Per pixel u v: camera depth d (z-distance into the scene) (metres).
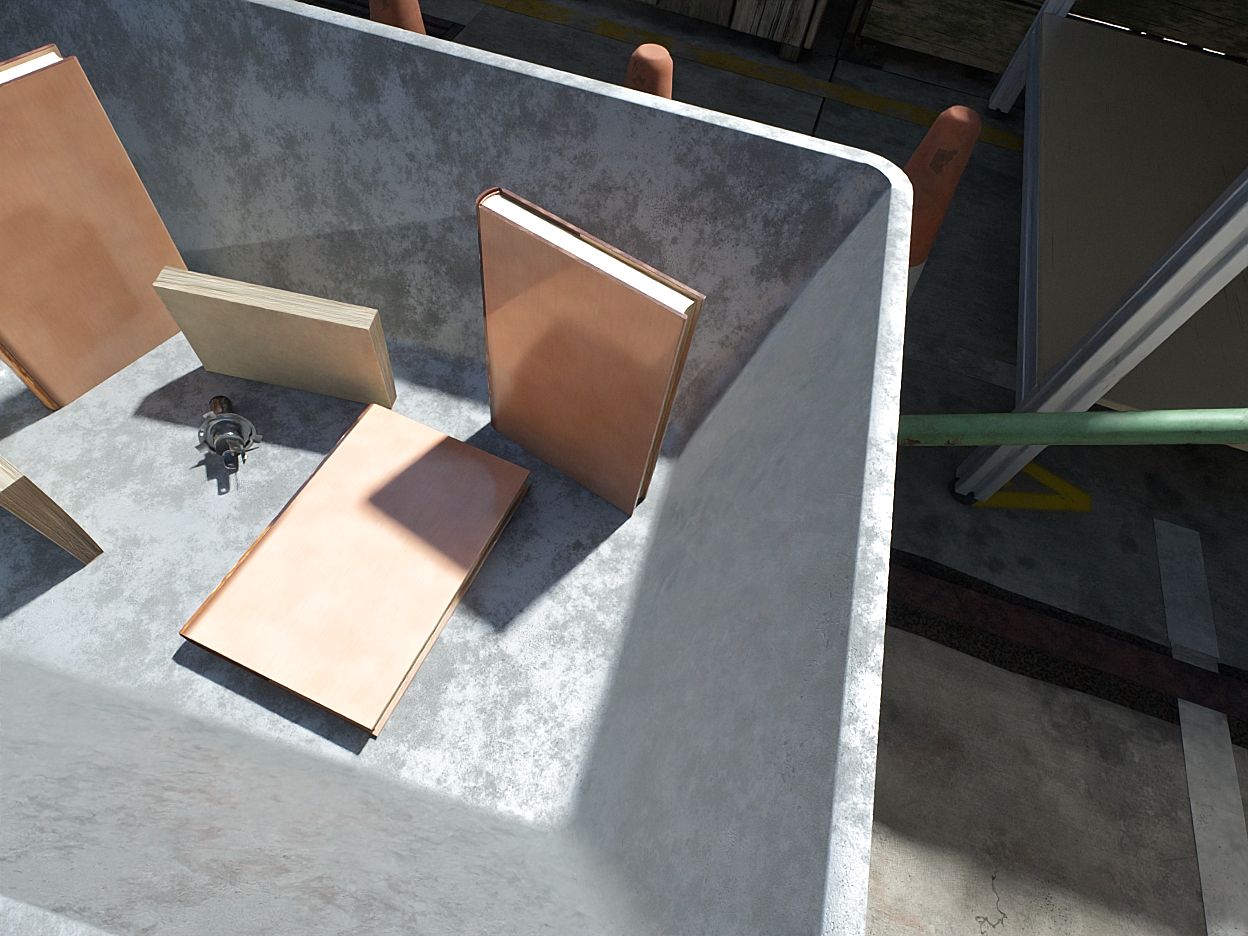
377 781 0.459
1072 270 1.045
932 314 1.316
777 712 0.324
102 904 0.236
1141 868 0.828
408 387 0.645
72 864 0.254
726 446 0.538
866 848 0.260
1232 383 0.948
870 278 0.451
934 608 0.981
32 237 0.503
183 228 0.655
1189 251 0.695
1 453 0.565
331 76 0.547
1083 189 1.165
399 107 0.549
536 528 0.582
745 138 0.509
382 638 0.493
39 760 0.332
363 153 0.577
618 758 0.451
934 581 1.005
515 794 0.472
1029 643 0.967
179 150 0.610
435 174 0.574
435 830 0.402
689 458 0.602
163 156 0.617
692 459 0.594
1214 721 0.936
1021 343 1.019
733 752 0.341
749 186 0.527
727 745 0.348
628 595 0.558
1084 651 0.970
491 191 0.442
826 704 0.297
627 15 1.817
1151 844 0.844
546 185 0.559
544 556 0.569
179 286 0.540
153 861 0.273
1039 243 1.085
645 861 0.365
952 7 1.649
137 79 0.582
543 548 0.573
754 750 0.326
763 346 0.568
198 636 0.480
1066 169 1.193
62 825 0.279
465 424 0.630
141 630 0.503
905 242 0.457
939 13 1.666
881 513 0.341
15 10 0.570
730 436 0.540
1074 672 0.953
